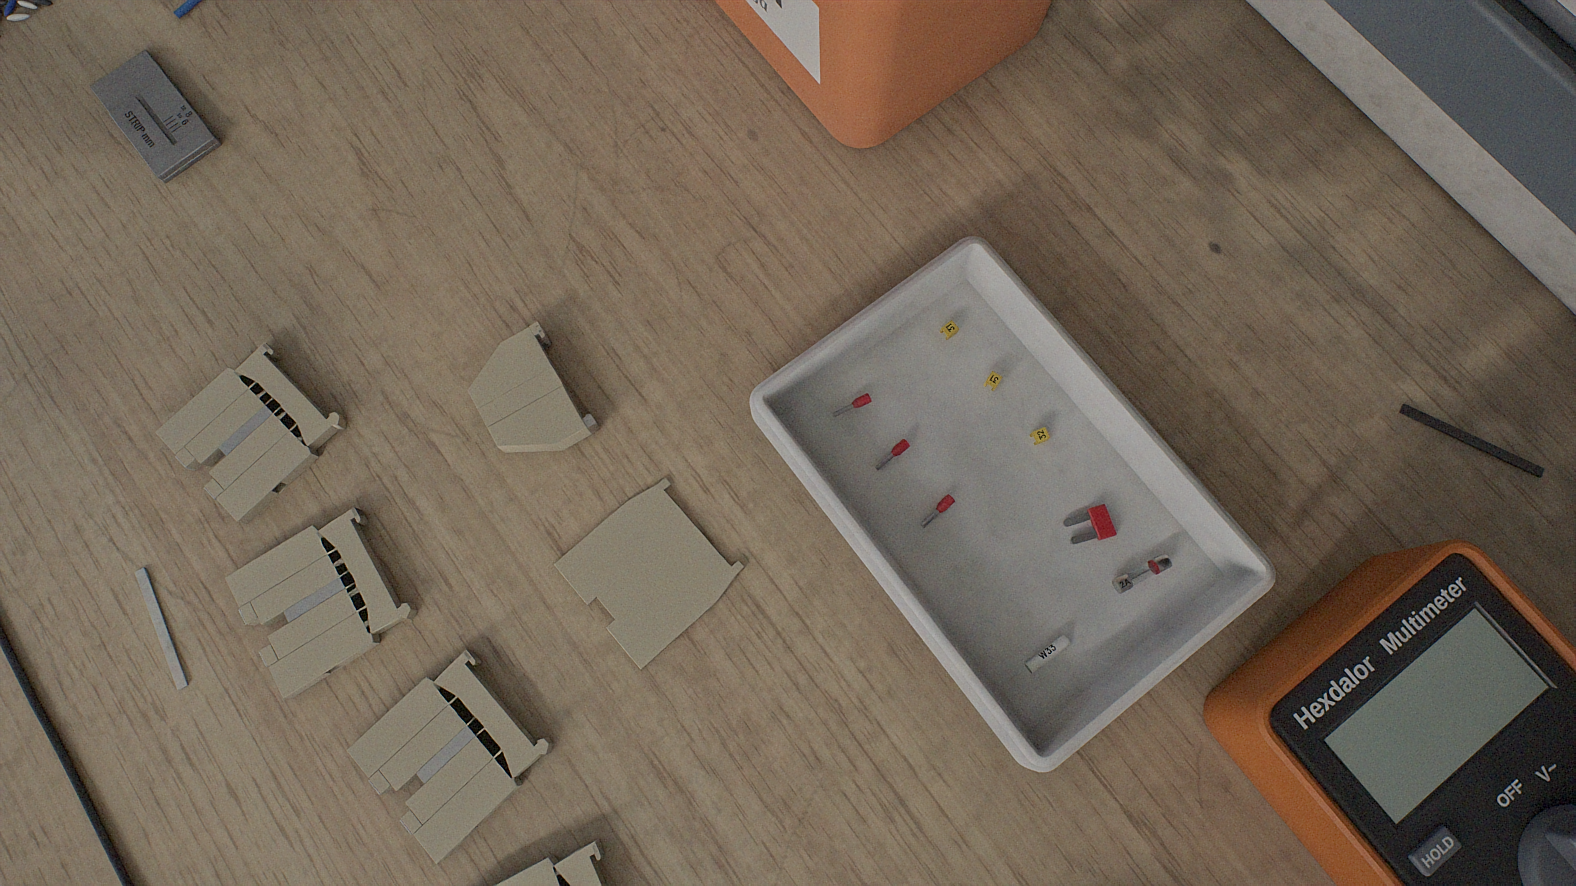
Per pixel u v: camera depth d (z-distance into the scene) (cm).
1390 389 33.8
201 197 36.6
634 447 33.7
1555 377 33.8
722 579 32.3
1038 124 36.8
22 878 30.5
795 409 33.5
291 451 33.3
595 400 34.2
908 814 30.5
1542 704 27.4
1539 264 34.0
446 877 30.2
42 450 34.1
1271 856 30.0
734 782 30.8
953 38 32.5
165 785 31.1
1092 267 35.2
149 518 33.4
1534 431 33.3
